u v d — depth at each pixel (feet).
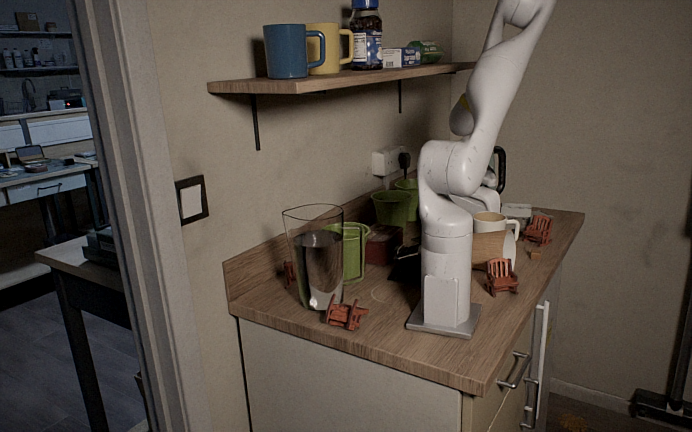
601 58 5.440
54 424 6.590
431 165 2.753
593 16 5.370
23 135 10.798
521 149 6.173
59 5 19.168
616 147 5.604
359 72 3.628
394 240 4.080
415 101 5.617
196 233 3.205
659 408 5.808
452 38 6.245
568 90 5.704
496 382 3.128
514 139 6.185
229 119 3.312
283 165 3.840
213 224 3.317
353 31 3.854
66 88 19.762
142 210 2.892
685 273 5.588
